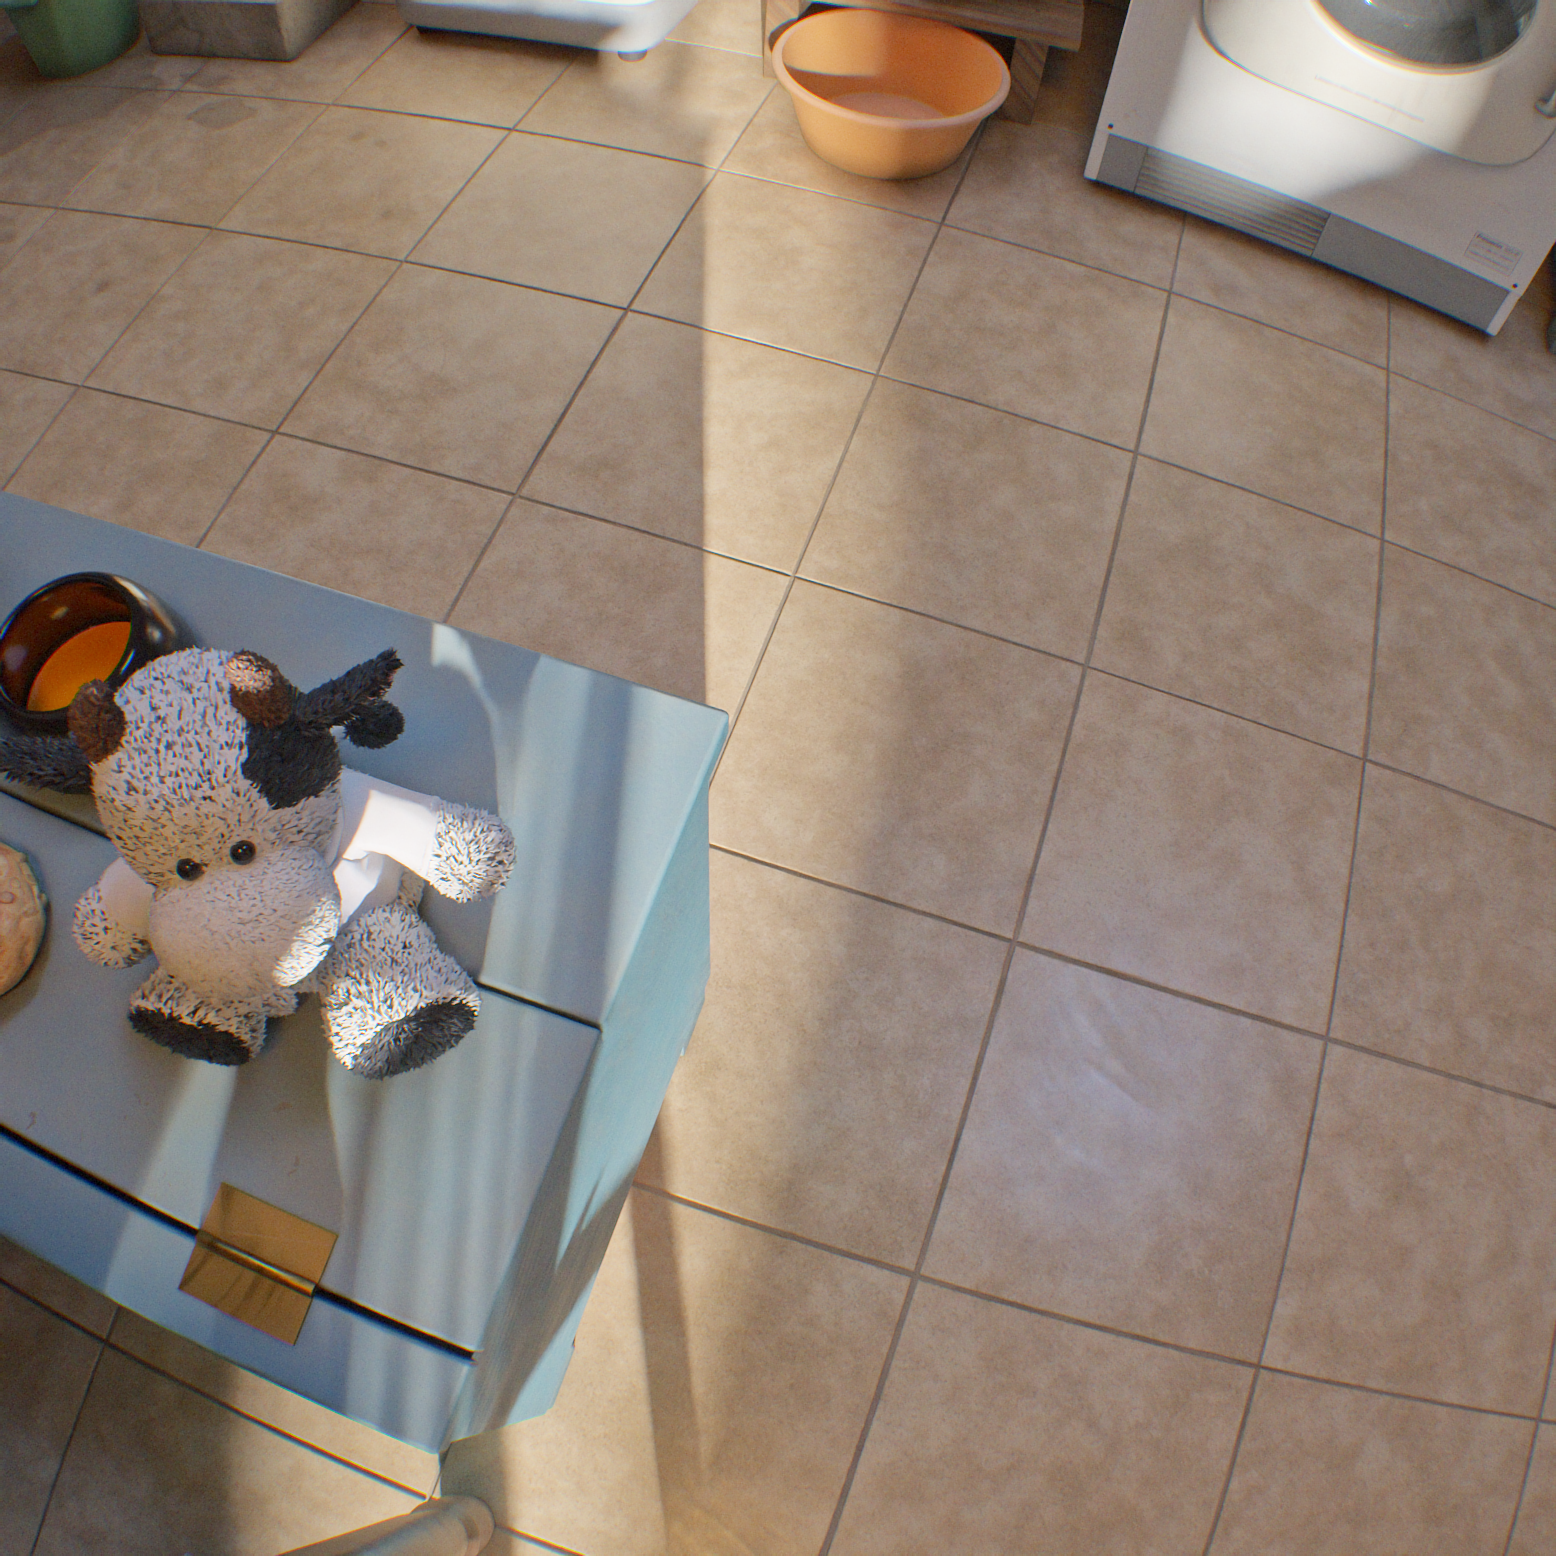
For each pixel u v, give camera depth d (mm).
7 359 1318
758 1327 917
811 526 1253
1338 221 1419
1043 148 1576
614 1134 727
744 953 1052
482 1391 552
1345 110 1240
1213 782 1152
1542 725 1210
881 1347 915
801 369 1349
